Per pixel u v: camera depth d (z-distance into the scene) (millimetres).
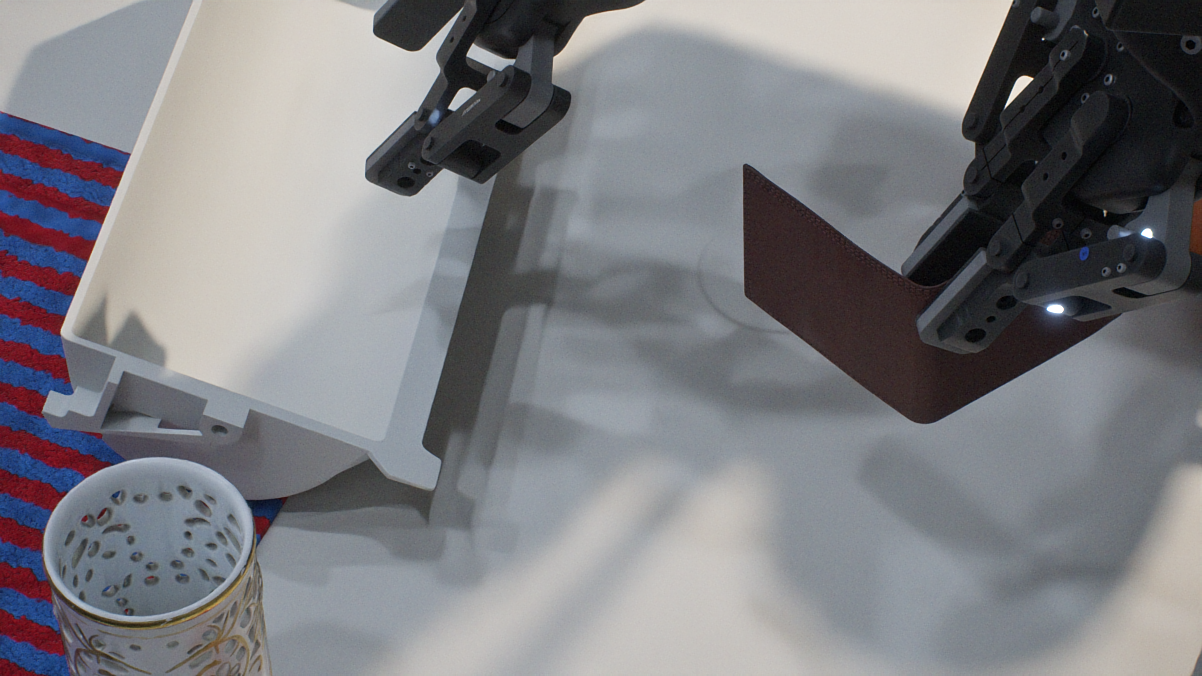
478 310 1240
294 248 1251
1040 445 1191
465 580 1148
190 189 1236
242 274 1235
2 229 1266
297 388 1195
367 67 1328
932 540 1160
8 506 1166
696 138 1306
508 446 1191
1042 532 1162
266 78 1301
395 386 1152
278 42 1317
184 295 1212
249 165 1270
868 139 1305
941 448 1190
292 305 1229
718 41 1347
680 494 1175
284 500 1172
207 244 1233
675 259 1258
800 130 1309
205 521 1007
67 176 1286
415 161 1130
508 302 1242
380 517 1168
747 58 1339
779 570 1150
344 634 1131
